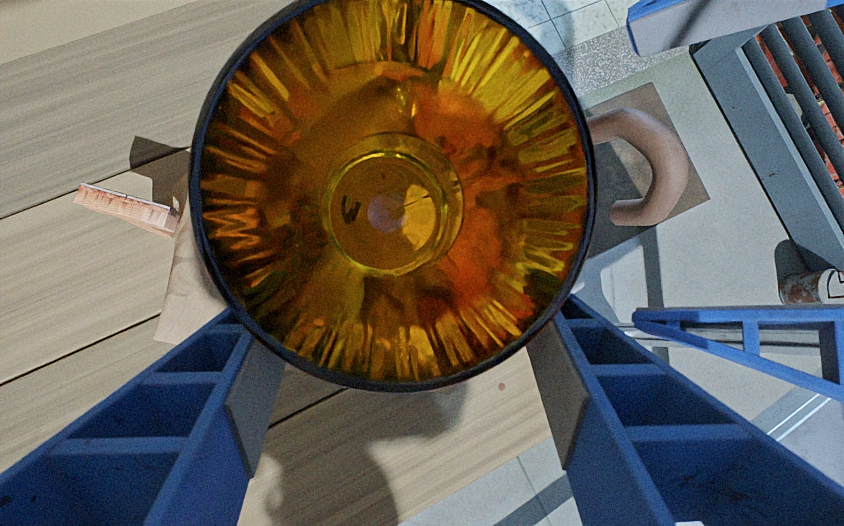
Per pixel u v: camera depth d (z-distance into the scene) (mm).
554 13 1356
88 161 366
